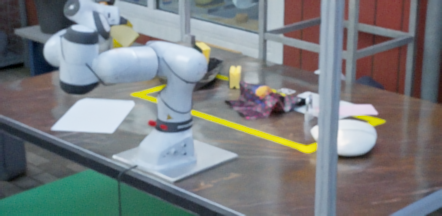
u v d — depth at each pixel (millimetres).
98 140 3328
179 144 3069
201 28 5405
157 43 3033
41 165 5059
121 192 4143
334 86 2395
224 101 3734
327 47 2375
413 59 4326
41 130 3427
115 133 3394
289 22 4897
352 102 3716
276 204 2813
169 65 2980
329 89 2393
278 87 3905
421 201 2850
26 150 5266
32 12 6658
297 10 4837
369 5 4497
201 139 3332
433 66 4221
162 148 3037
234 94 3818
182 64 2948
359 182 2967
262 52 4381
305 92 3839
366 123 3483
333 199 2514
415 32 4283
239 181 2977
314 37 4797
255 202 2826
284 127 3446
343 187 2931
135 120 3525
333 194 2508
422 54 4346
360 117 3547
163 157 3044
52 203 4040
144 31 5784
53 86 3928
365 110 3616
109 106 3666
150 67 2903
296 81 3983
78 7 3190
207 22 5385
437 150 3226
